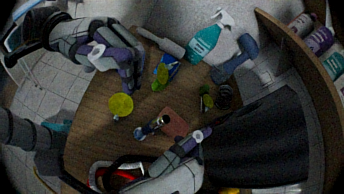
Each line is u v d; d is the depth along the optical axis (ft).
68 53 0.215
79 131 0.546
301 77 0.710
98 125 0.643
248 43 1.110
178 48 1.302
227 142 0.685
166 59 1.189
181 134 0.872
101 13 2.041
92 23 0.213
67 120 2.066
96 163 0.492
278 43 0.980
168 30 1.417
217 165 0.784
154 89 0.997
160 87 0.993
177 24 1.325
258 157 0.501
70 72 2.889
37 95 1.781
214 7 1.036
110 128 0.684
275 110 0.410
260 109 0.533
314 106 0.513
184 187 0.303
